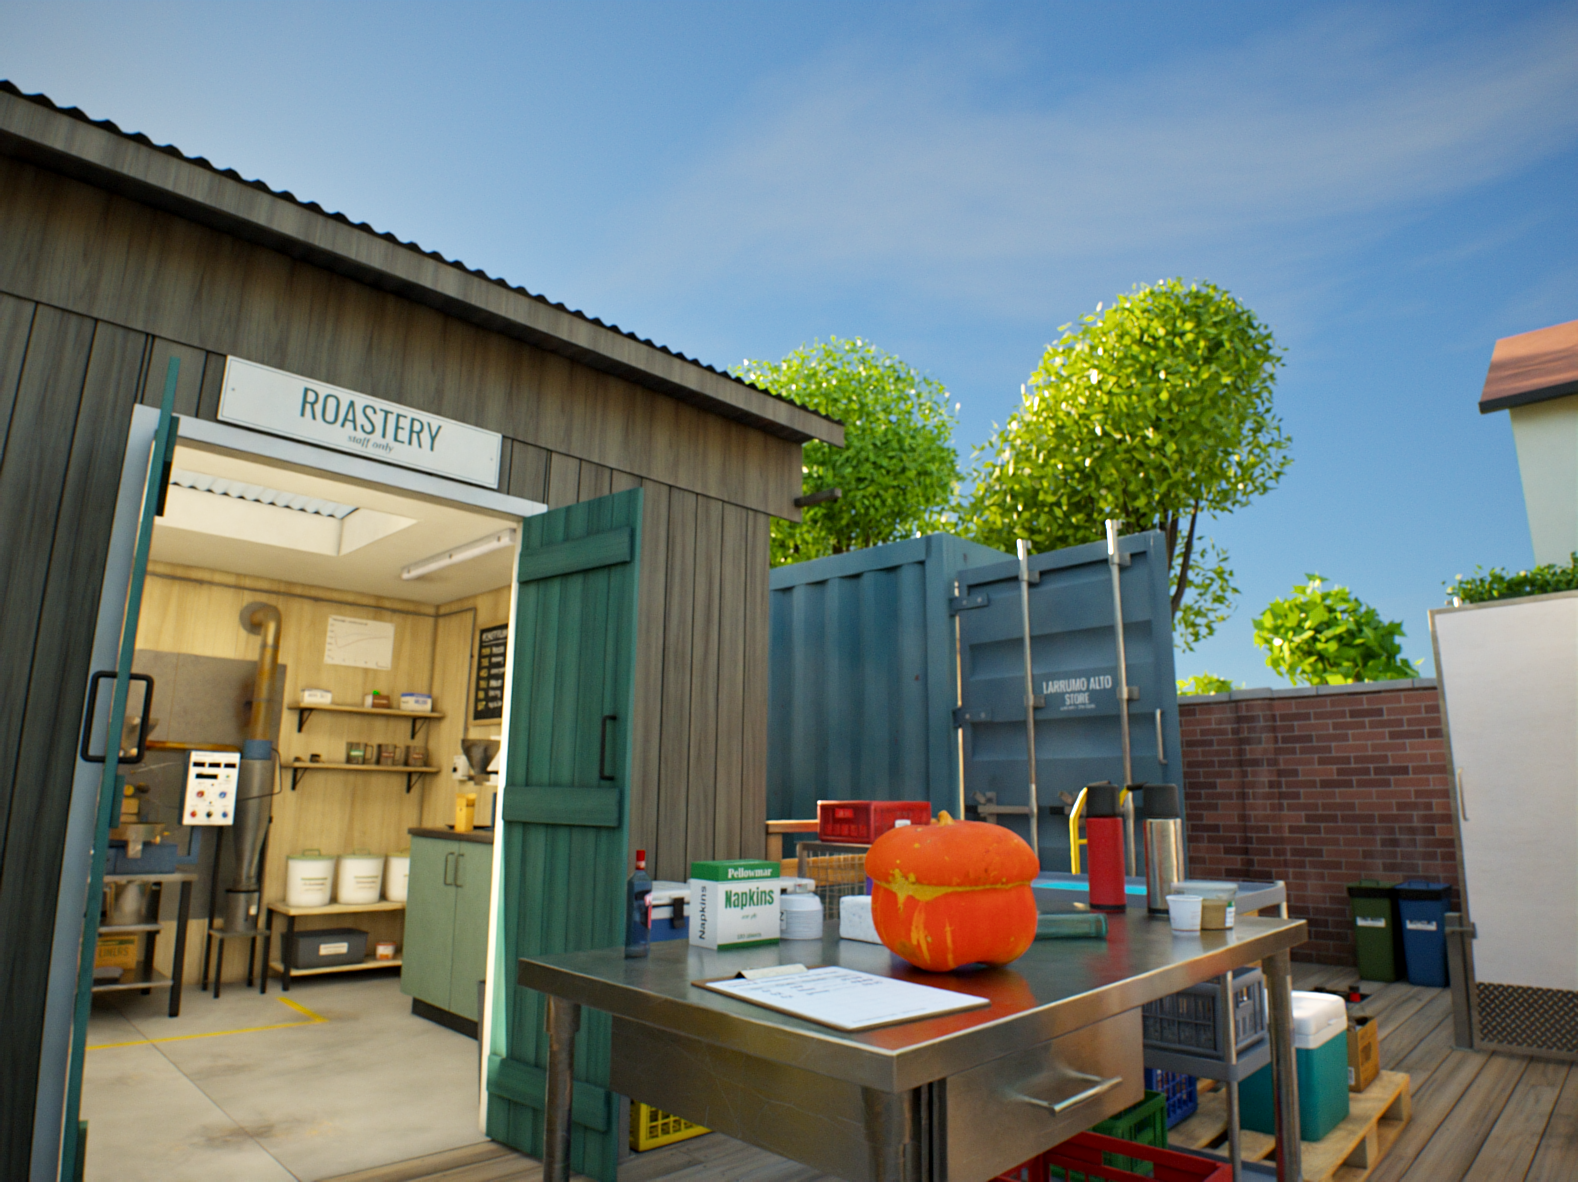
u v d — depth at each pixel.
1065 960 1.389
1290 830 6.227
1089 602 4.490
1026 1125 1.045
